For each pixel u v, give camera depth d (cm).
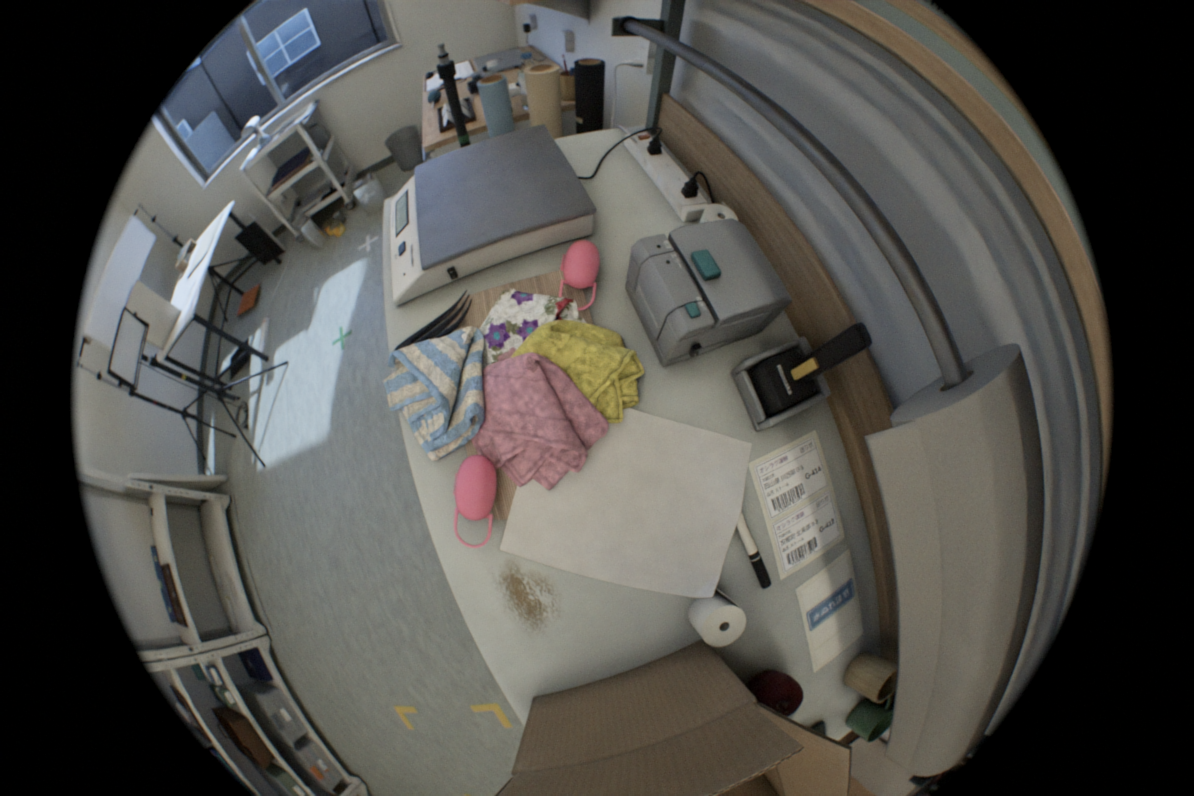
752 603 37.4
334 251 153.5
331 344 137.8
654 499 41.1
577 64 55.8
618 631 36.8
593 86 62.1
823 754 10.0
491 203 44.0
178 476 72.1
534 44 101.7
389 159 168.7
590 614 37.4
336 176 151.8
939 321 15.7
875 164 22.3
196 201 74.1
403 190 49.7
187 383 111.5
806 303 42.2
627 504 40.9
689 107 48.6
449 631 107.7
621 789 12.1
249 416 127.5
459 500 36.8
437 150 78.1
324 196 145.8
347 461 124.0
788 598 37.3
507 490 40.9
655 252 37.0
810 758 11.2
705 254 35.1
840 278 37.5
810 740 11.8
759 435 43.2
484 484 37.4
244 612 86.6
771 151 37.7
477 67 88.6
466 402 37.5
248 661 70.9
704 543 39.7
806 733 12.4
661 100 49.5
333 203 166.1
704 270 34.5
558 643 36.3
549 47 89.5
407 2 61.1
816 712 30.5
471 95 83.2
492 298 47.4
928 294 16.1
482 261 46.4
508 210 43.6
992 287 13.7
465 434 40.8
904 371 30.9
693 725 19.7
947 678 8.0
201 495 87.8
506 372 37.5
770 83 28.5
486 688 101.0
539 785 14.4
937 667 10.0
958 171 11.7
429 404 41.2
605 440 42.5
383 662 100.5
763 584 36.8
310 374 133.9
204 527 96.6
